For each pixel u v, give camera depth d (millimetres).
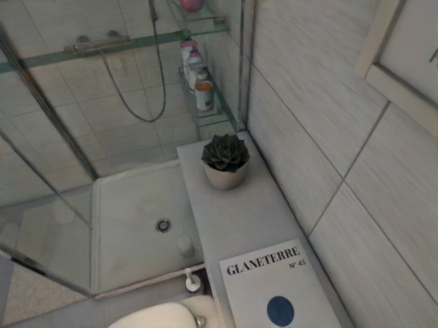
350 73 278
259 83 542
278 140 520
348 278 384
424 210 228
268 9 421
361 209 317
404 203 249
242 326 397
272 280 442
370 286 335
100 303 1390
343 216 360
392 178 257
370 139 274
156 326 935
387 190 267
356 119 288
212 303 1029
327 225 410
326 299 419
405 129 228
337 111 317
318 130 370
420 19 179
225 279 445
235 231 511
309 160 417
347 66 280
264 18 443
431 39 175
